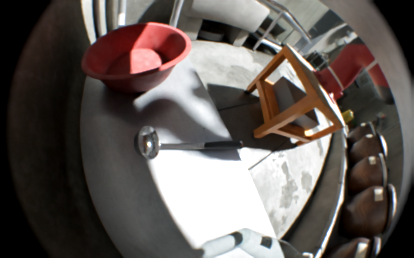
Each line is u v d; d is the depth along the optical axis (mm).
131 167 223
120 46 284
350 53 173
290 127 526
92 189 160
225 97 637
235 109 628
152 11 604
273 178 551
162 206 217
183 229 209
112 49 261
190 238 203
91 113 217
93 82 242
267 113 509
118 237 139
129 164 224
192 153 292
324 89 342
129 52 330
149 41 341
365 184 323
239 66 840
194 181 266
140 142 233
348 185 522
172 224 206
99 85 249
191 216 229
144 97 298
